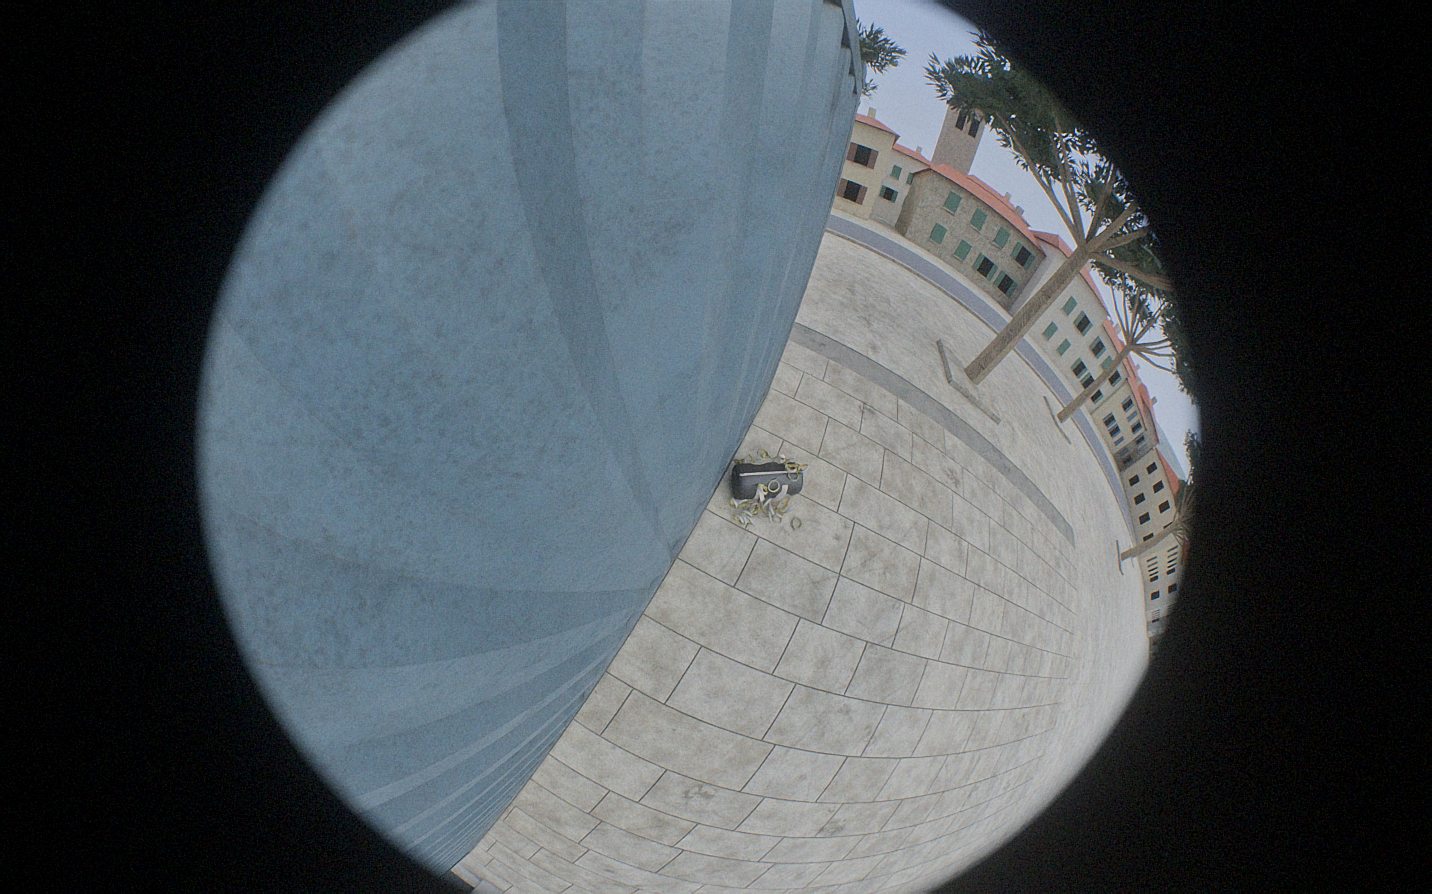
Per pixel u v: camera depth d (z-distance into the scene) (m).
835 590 1.576
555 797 0.579
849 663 1.286
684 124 0.113
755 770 0.874
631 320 0.252
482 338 0.094
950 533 1.763
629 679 1.238
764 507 1.885
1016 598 1.278
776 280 0.682
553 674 0.460
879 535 1.781
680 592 1.565
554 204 0.094
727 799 0.725
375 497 0.077
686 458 0.659
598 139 0.092
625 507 0.389
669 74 0.067
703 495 1.591
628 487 0.365
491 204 0.059
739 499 1.910
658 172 0.147
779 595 1.569
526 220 0.078
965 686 0.946
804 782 0.767
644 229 0.189
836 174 0.726
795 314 1.577
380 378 0.058
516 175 0.058
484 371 0.104
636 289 0.232
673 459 0.620
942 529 1.788
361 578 0.062
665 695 1.198
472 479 0.137
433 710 0.108
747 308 0.539
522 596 0.260
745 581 1.616
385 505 0.085
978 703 0.779
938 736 0.731
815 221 0.816
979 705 0.760
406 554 0.103
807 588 1.590
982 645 1.124
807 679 1.252
